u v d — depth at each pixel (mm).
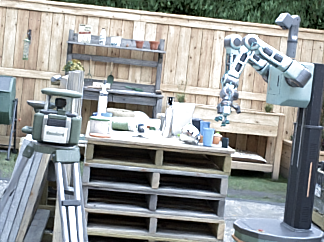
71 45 9227
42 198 5421
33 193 4187
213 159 4615
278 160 8978
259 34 9488
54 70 9339
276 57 4448
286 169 9170
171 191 4204
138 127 4746
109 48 9369
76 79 4158
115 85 9321
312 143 4687
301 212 4711
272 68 4785
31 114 9358
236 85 4397
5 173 7533
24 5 9240
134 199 4609
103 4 10152
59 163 2672
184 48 9435
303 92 4595
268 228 4740
